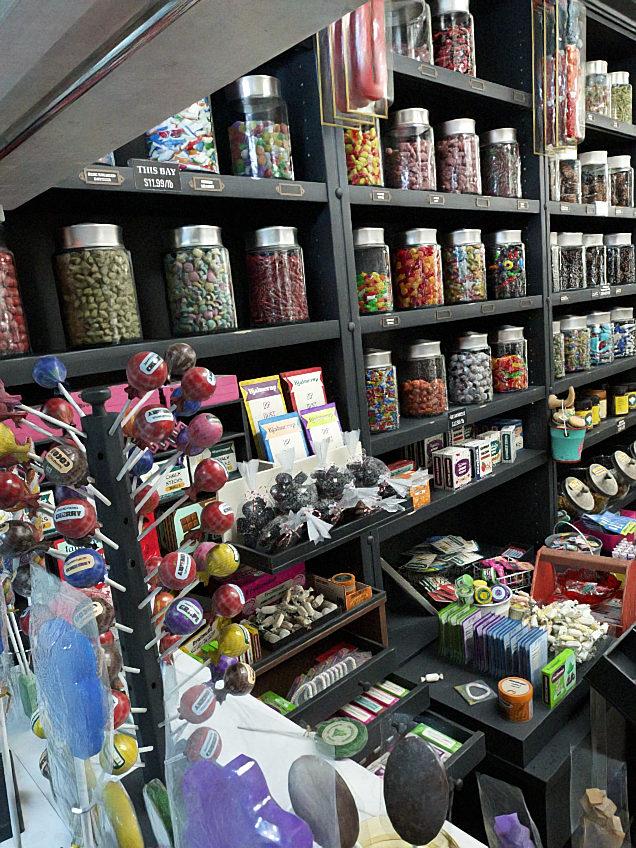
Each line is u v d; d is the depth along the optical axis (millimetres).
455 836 582
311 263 1438
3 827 627
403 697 1359
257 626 1337
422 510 1675
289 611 1353
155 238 1427
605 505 2546
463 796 1856
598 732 1444
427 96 1742
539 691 1482
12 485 499
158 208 1329
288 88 1379
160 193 1095
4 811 646
